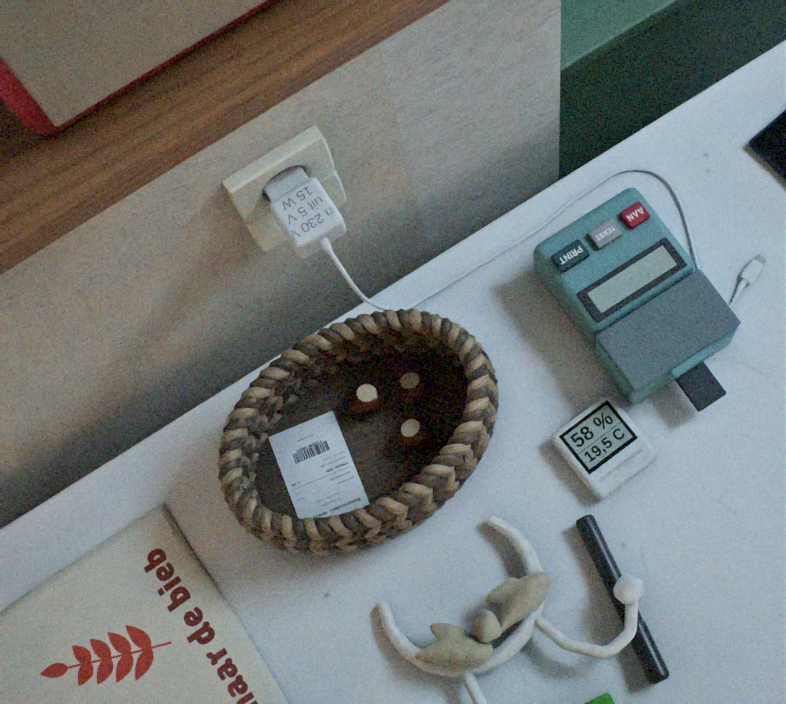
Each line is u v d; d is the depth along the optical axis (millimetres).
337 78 852
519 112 1056
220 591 1010
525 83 1016
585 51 1093
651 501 993
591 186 1081
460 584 990
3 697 1000
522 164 1152
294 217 888
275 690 976
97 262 879
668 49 1206
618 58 1160
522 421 1026
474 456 971
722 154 1079
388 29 546
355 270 1144
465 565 994
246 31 542
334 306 1187
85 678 998
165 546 1024
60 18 466
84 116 538
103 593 1018
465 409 952
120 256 890
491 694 960
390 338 1026
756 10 1244
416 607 988
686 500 990
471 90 975
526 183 1196
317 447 1026
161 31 506
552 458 1013
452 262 1077
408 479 1009
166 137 530
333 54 539
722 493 988
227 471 954
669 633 959
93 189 526
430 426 1008
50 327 918
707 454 999
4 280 830
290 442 1030
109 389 1064
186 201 877
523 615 946
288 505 1014
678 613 963
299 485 1017
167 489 1042
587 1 1108
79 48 487
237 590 1009
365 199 1033
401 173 1029
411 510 946
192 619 1003
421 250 1191
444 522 1007
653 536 984
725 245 1053
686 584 969
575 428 1002
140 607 1011
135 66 516
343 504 1008
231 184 880
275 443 1031
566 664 961
